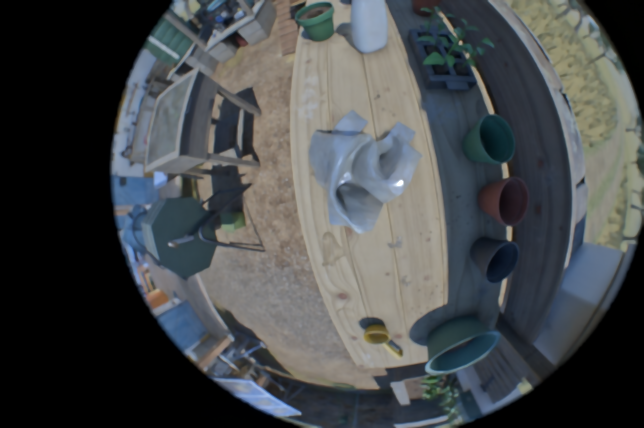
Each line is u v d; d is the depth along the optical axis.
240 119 0.990
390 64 0.340
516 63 0.236
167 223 0.311
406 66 0.340
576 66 1.372
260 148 1.198
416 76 0.337
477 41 0.332
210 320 0.977
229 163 0.813
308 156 0.324
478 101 0.334
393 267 0.308
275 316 1.074
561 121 0.170
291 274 1.122
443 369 0.191
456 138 0.327
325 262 0.308
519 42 0.194
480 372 0.358
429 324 0.294
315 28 0.284
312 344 1.046
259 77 1.252
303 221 0.315
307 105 0.332
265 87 1.238
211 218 0.646
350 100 0.332
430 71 0.297
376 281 0.306
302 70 0.339
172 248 0.297
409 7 0.361
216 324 0.980
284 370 0.946
